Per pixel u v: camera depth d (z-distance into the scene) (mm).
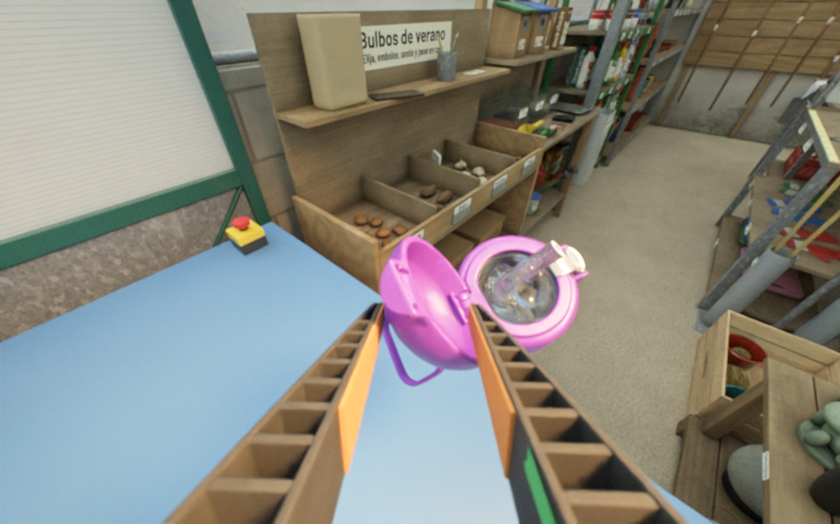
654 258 2083
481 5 1362
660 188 2874
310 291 694
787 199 1838
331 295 684
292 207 1140
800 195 1276
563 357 1501
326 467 63
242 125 896
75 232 681
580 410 68
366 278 893
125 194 733
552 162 2569
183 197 809
